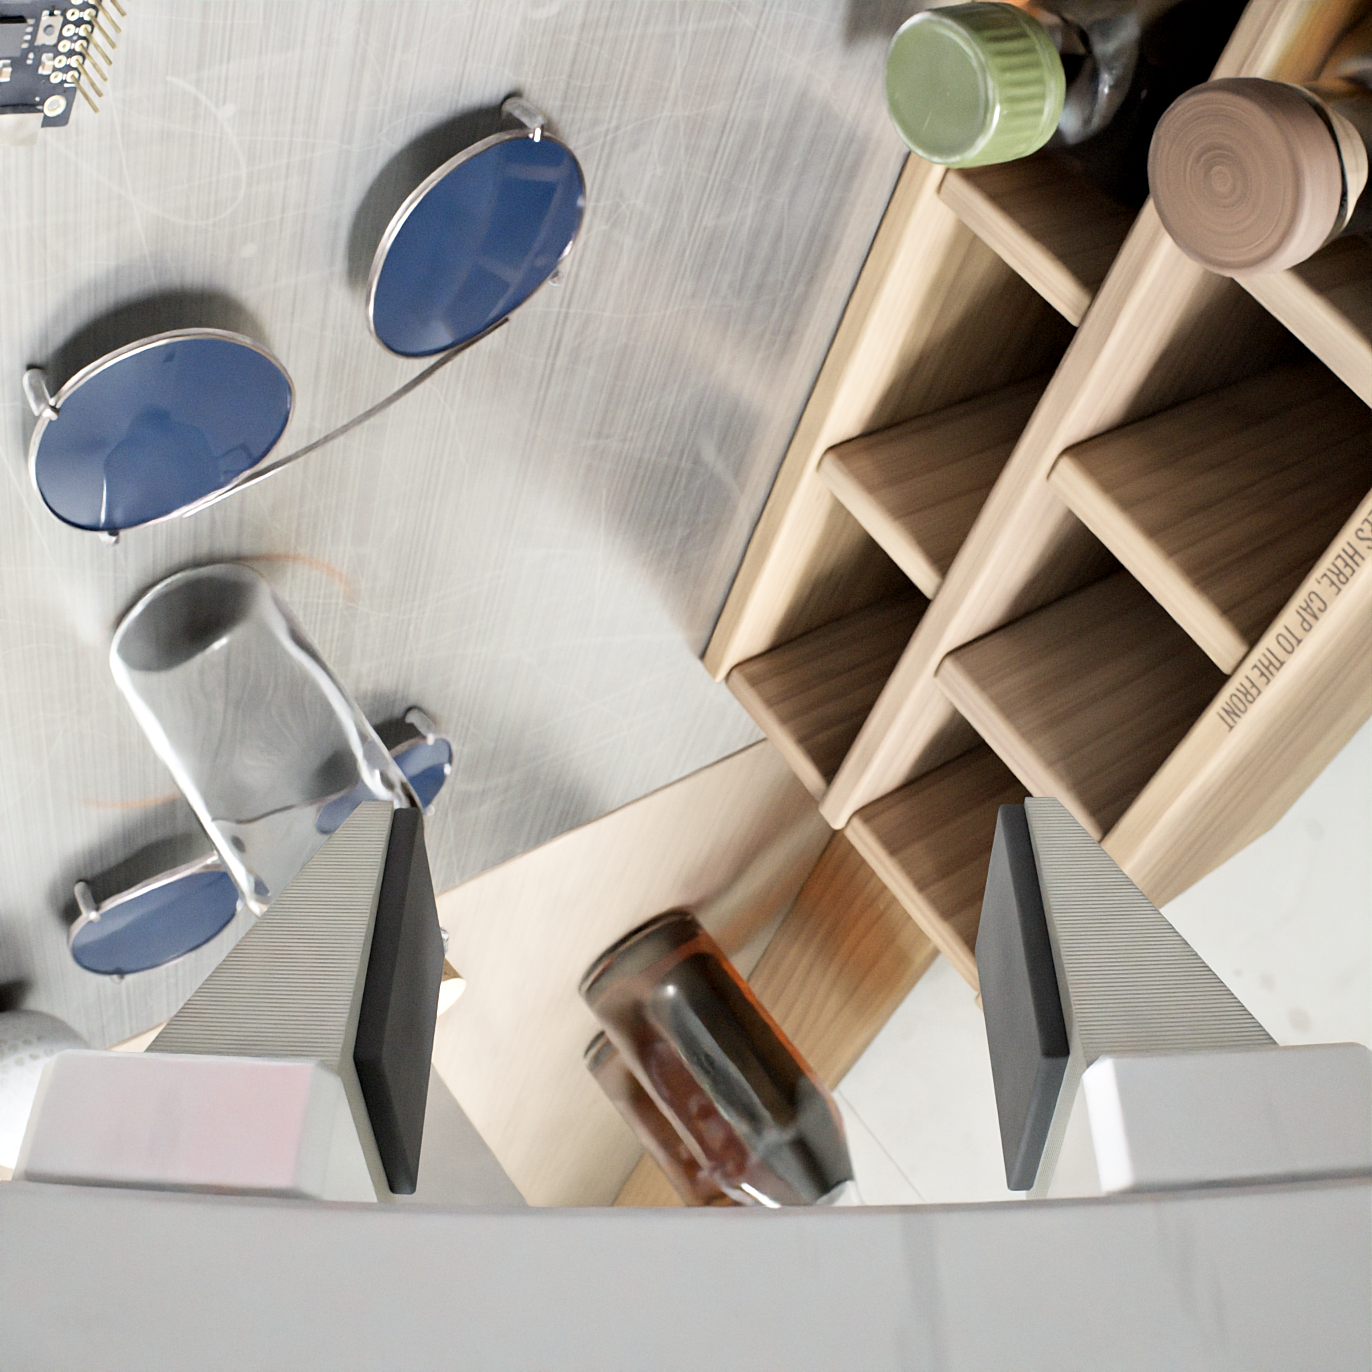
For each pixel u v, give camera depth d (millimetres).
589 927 649
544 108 294
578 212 311
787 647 523
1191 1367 75
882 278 397
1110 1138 98
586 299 346
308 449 307
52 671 328
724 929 765
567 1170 955
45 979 419
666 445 412
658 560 455
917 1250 80
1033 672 436
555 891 597
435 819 492
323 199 278
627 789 565
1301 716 399
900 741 467
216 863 407
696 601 489
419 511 368
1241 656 354
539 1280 79
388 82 266
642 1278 79
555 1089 801
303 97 257
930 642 432
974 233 402
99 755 361
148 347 262
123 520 294
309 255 286
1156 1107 99
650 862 635
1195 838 438
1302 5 283
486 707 459
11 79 207
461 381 342
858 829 489
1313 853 562
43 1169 95
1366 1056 101
